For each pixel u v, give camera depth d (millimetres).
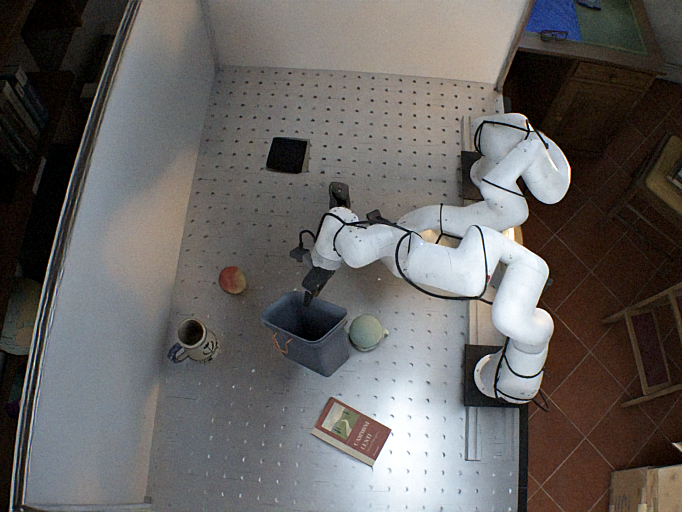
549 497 2258
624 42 2205
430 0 1731
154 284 1579
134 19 1190
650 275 2635
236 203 1884
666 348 2497
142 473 1513
